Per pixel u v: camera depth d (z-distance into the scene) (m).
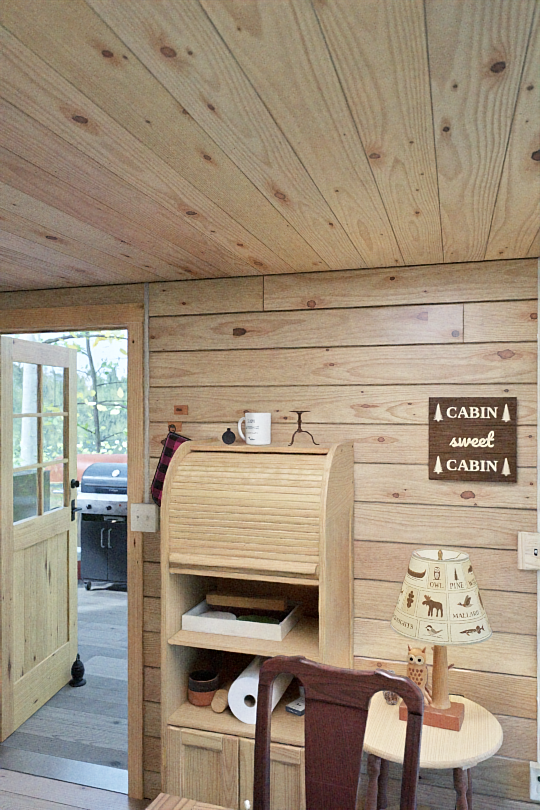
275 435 2.632
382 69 1.019
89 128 1.237
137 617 2.810
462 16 0.880
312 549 2.109
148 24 0.898
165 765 2.238
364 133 1.261
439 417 2.402
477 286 2.390
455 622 2.028
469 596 2.067
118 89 1.084
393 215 1.812
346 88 1.081
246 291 2.667
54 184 1.554
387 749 1.981
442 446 2.400
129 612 2.822
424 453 2.452
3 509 3.275
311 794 1.630
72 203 1.702
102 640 4.689
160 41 0.940
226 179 1.520
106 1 0.846
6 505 3.302
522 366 2.344
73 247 2.182
